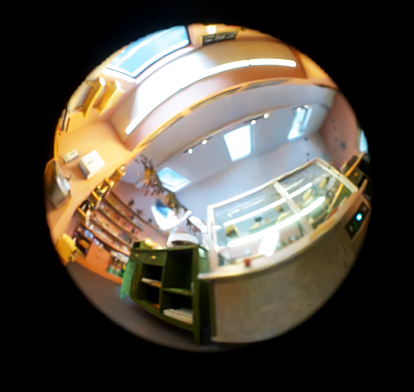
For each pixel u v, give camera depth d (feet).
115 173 5.034
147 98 3.241
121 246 5.809
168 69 2.301
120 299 1.134
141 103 3.344
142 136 4.597
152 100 3.387
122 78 1.290
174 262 2.705
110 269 3.400
